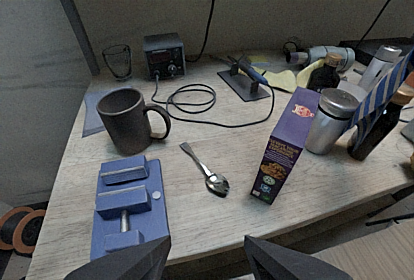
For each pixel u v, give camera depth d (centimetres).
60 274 21.4
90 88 52.5
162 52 47.6
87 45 50.8
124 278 6.7
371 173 31.7
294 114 22.1
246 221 26.6
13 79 57.5
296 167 32.9
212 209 28.0
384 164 33.0
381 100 21.9
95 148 36.2
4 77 56.3
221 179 31.0
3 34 48.6
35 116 69.1
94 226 24.5
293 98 24.5
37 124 71.8
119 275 6.4
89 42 52.2
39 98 64.6
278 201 28.6
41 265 22.0
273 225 26.1
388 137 38.1
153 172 30.7
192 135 38.4
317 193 29.3
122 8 52.4
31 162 85.0
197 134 38.6
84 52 51.9
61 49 55.5
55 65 58.4
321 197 28.8
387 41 73.5
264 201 28.5
